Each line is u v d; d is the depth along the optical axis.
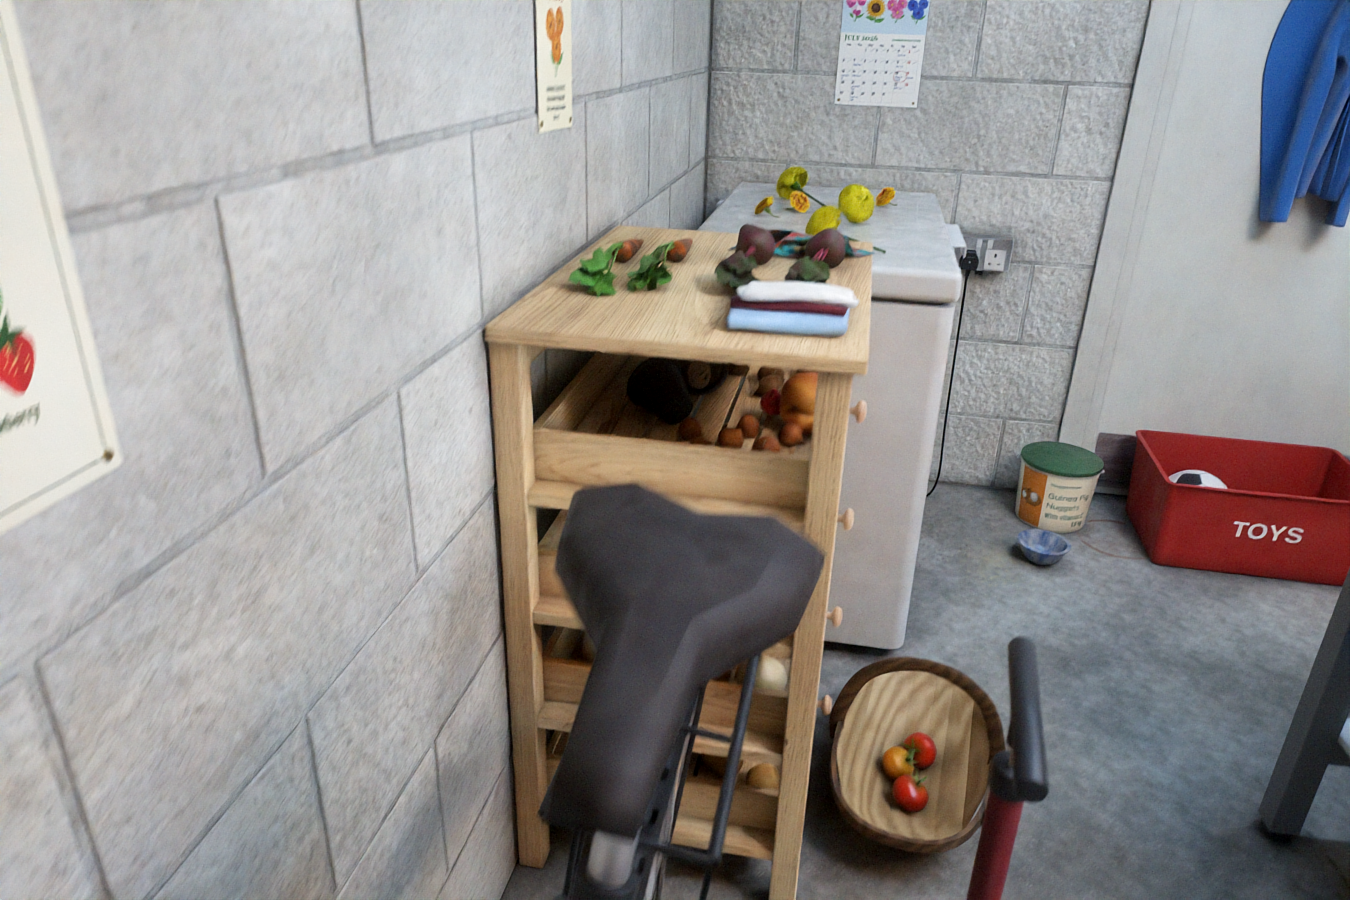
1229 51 2.265
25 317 0.502
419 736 1.076
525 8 1.163
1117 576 2.365
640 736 0.406
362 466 0.881
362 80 0.816
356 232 0.827
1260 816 1.649
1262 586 2.342
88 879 0.596
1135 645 2.100
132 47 0.557
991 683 1.963
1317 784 1.538
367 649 0.929
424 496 1.022
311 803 0.853
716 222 2.003
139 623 0.613
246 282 0.684
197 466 0.653
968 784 1.598
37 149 0.498
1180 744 1.810
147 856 0.644
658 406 1.394
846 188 2.013
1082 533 2.563
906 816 1.572
